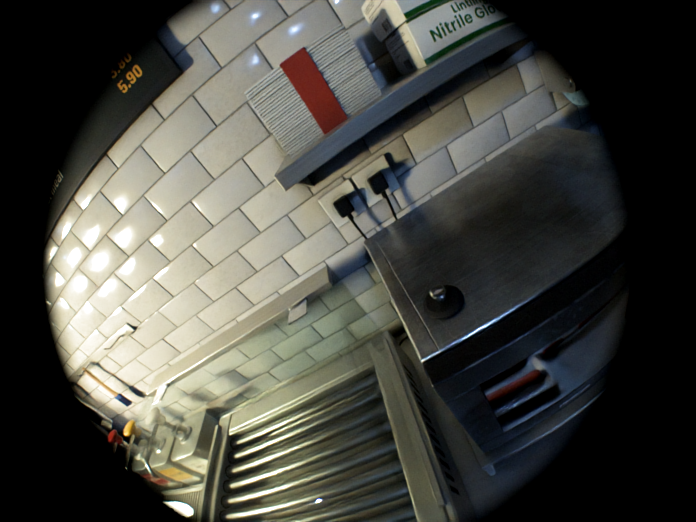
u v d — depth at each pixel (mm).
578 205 301
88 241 554
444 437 526
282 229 606
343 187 567
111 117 429
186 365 550
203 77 442
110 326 678
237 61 438
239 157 522
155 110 456
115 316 664
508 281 291
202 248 604
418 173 581
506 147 573
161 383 557
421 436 398
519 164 442
